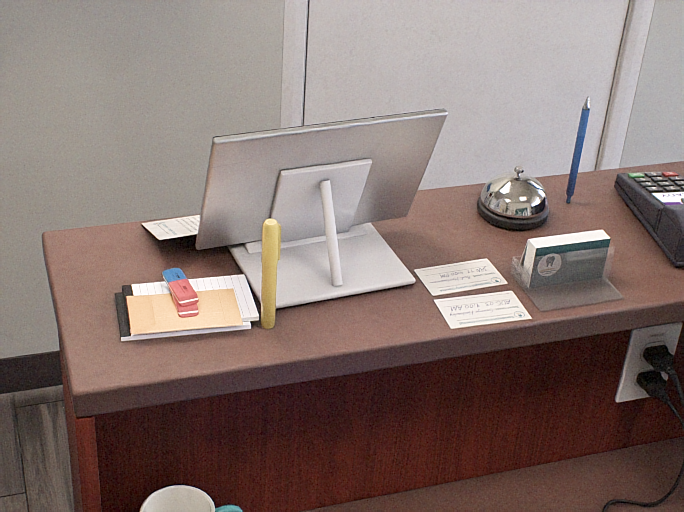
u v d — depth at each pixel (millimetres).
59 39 2218
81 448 1054
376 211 1253
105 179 2413
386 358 1115
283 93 2439
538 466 1425
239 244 1229
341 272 1194
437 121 1153
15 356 2579
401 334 1122
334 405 1265
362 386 1263
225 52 2345
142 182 2446
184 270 1195
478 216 1330
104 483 1218
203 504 1224
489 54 2571
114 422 1178
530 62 2618
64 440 2498
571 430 1417
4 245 2421
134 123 2365
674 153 2888
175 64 2324
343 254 1224
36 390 2636
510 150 2736
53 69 2247
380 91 2532
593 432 1433
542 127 2730
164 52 2302
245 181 1127
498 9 2516
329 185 1158
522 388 1348
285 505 1326
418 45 2500
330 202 1159
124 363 1057
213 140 1065
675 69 2744
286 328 1119
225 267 1205
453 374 1298
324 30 2408
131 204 2466
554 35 2600
